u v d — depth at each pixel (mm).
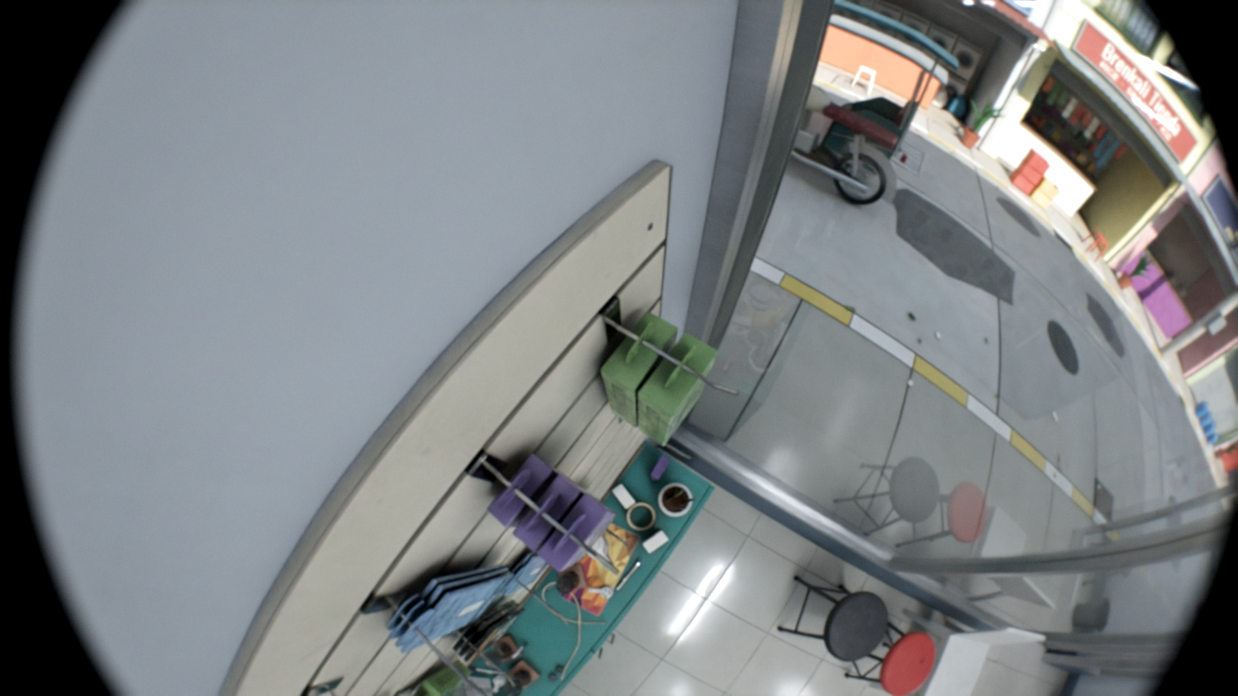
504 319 204
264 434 104
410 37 80
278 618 111
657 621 1470
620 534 1057
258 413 98
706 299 639
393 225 126
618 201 249
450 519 264
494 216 175
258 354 91
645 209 279
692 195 398
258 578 110
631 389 337
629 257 304
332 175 90
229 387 82
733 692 1256
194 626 60
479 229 171
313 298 107
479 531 333
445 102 111
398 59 82
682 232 438
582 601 954
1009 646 1021
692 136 311
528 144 164
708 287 608
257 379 94
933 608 1305
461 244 166
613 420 584
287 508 125
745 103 310
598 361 377
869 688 1153
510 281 217
